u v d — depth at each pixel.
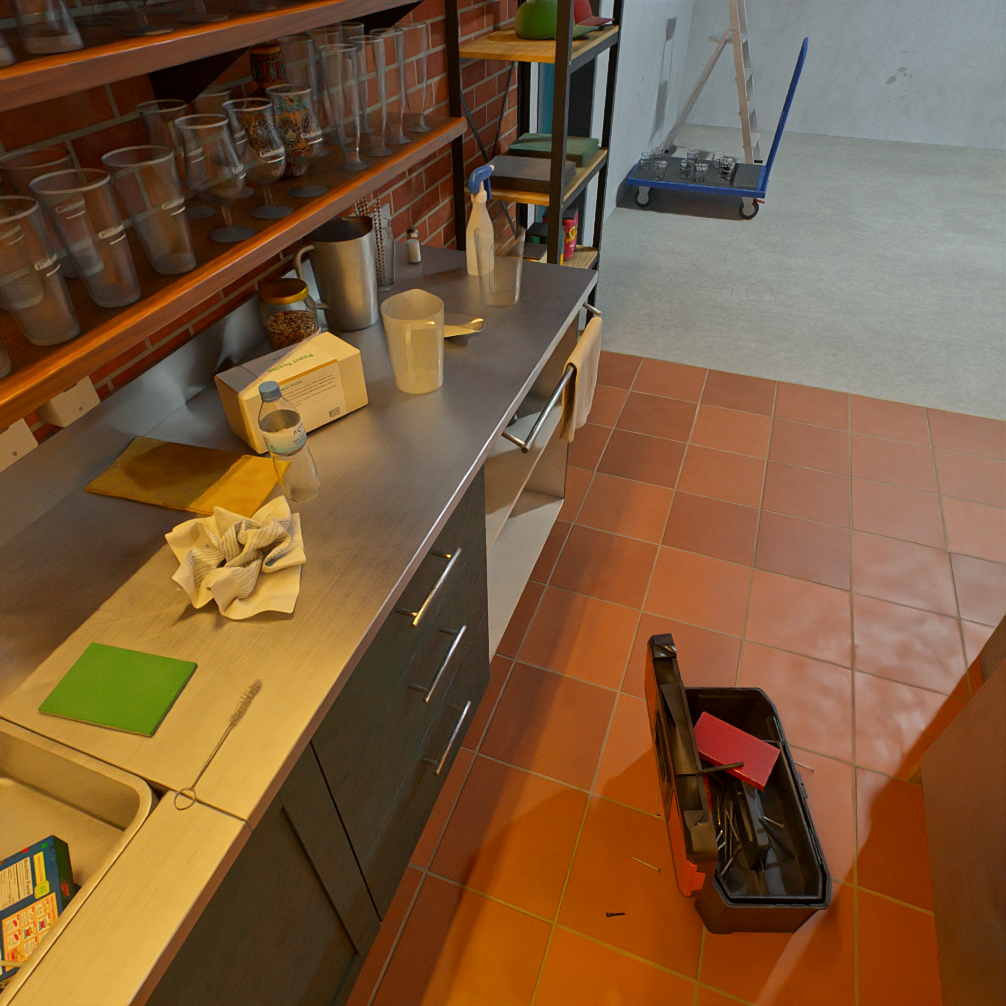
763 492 2.450
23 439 0.960
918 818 1.589
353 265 1.390
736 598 2.084
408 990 1.345
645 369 3.082
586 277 1.693
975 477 2.506
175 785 0.734
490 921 1.434
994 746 1.270
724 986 1.347
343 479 1.115
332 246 1.351
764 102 6.004
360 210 1.557
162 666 0.837
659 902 1.459
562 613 2.044
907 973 1.362
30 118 0.913
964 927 1.220
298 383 1.139
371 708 1.018
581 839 1.557
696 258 4.007
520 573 2.007
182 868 0.672
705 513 2.369
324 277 1.407
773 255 4.034
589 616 2.035
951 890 1.296
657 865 1.515
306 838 0.907
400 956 1.388
